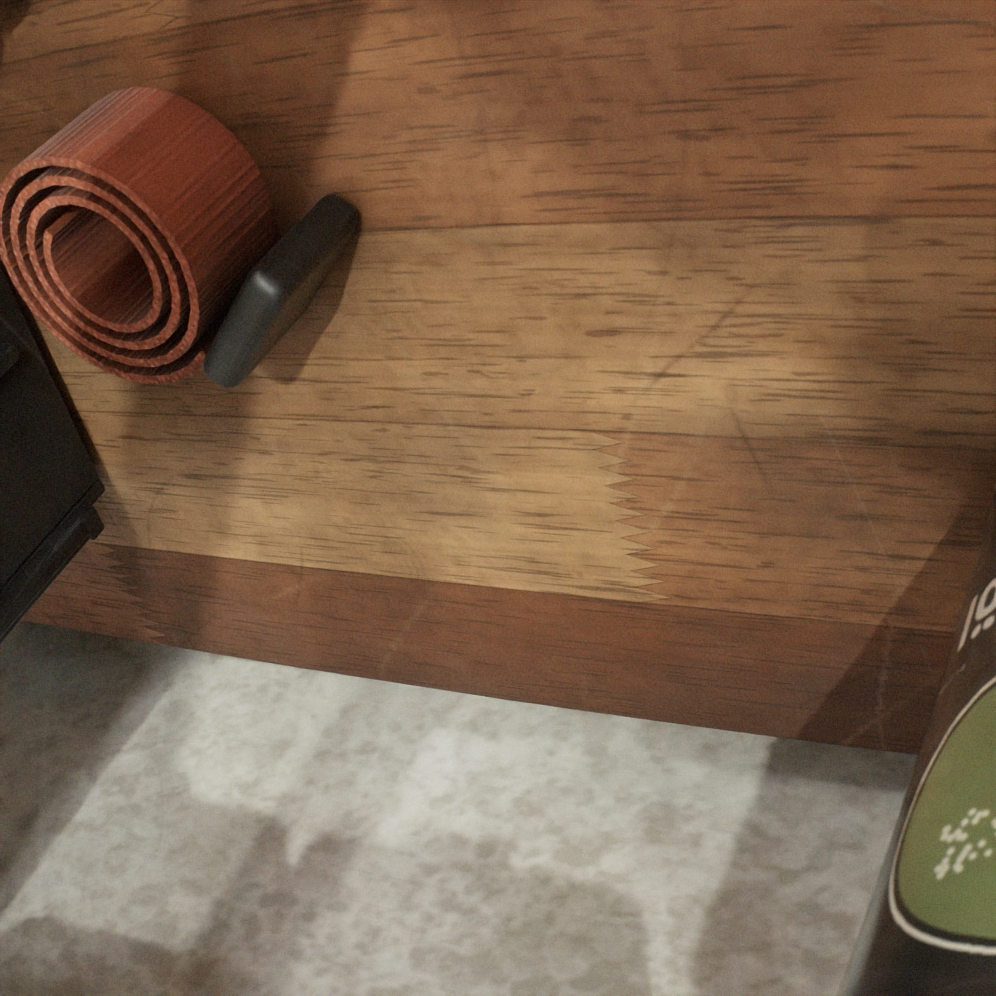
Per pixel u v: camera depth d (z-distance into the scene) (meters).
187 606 0.355
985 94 0.183
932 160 0.193
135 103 0.241
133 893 0.338
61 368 0.312
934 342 0.213
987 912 0.140
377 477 0.290
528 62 0.211
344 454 0.289
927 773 0.168
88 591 0.373
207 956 0.316
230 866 0.337
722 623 0.275
